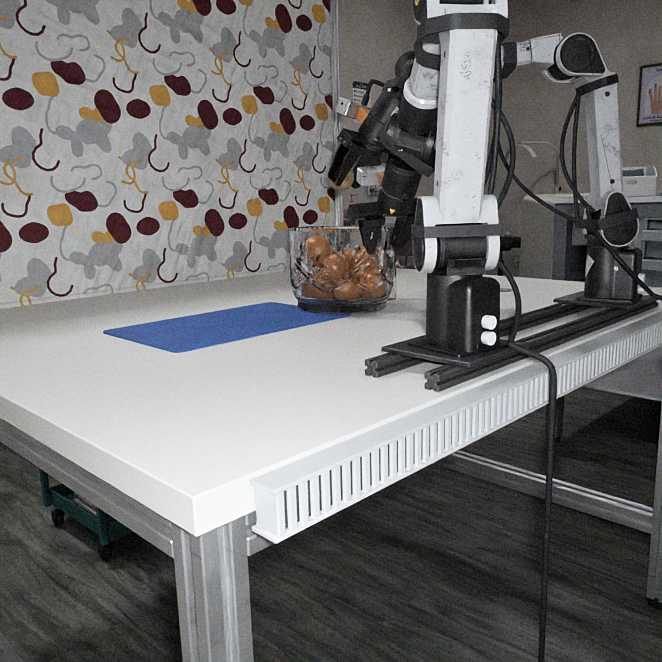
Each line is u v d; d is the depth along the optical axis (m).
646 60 5.051
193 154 1.643
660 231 3.766
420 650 1.364
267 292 1.490
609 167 1.069
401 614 1.483
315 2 1.867
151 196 1.574
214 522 0.491
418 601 1.528
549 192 5.748
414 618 1.467
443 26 0.687
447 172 0.736
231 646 0.544
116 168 1.502
